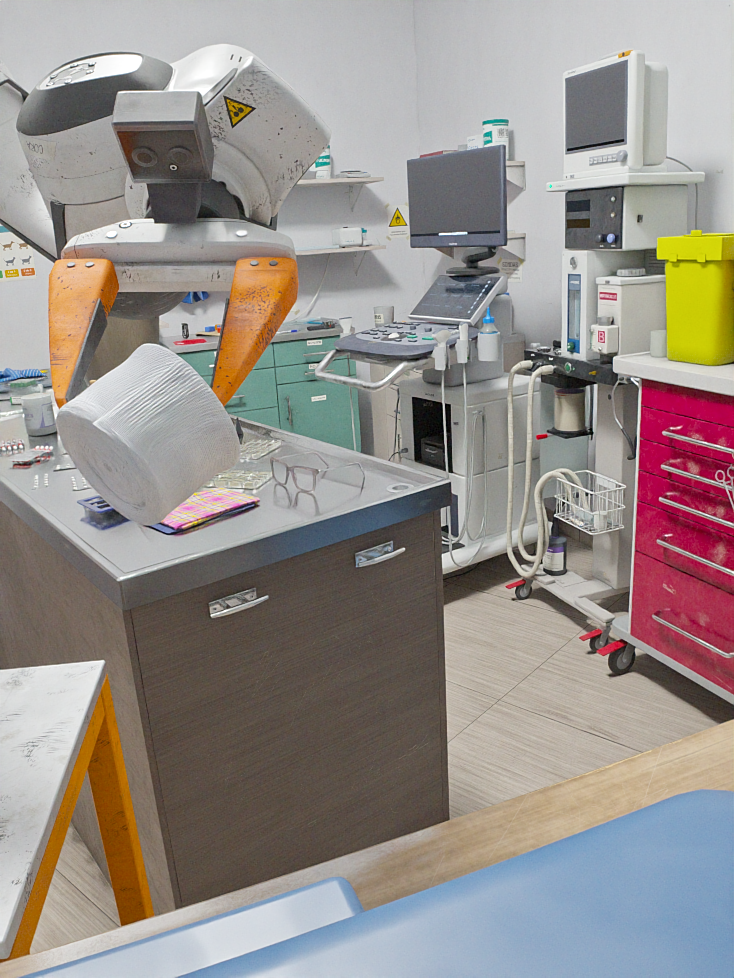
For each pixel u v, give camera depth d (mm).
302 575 1354
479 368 3030
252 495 1526
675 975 102
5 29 3447
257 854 1423
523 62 3314
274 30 3866
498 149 2657
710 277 2007
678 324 2130
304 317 4301
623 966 104
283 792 1429
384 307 4097
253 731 1360
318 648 1408
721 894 115
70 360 377
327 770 1482
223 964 111
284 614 1349
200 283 445
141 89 501
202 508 1435
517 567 2996
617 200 2313
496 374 3084
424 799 1665
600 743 2161
